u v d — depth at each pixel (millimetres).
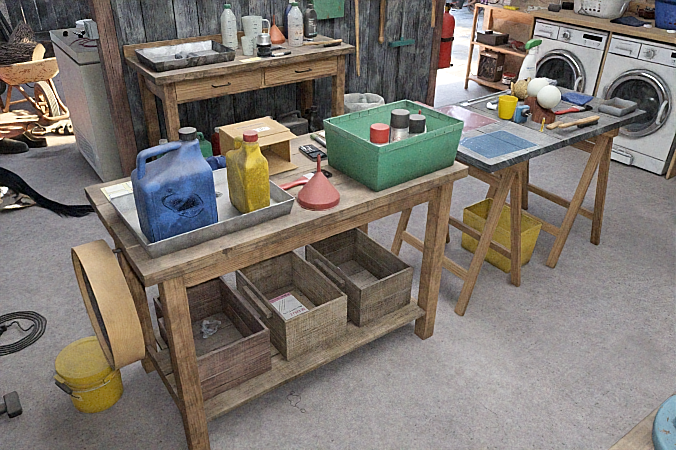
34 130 4393
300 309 2232
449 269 2563
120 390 2090
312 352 2094
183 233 1496
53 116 4431
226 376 1897
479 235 2766
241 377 1942
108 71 3109
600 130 2463
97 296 1547
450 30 4464
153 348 2130
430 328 2380
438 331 2442
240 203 1672
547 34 4205
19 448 1904
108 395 2028
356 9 3657
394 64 4306
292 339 2013
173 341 1597
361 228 2572
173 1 3156
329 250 2494
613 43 3823
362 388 2154
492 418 2038
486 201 3013
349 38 3968
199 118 3553
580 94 2867
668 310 2587
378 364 2266
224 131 1940
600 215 2927
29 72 4354
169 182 1451
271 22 3562
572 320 2517
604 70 3933
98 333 1868
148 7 3092
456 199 3512
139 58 3024
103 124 3400
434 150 1915
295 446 1924
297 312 2216
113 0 2976
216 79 3016
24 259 2882
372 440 1949
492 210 2359
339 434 1969
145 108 3247
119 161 3557
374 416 2039
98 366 1971
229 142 1931
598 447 1936
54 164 3890
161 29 3183
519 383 2186
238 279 2236
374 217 1898
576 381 2199
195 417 1780
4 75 4276
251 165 1583
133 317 1590
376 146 1742
